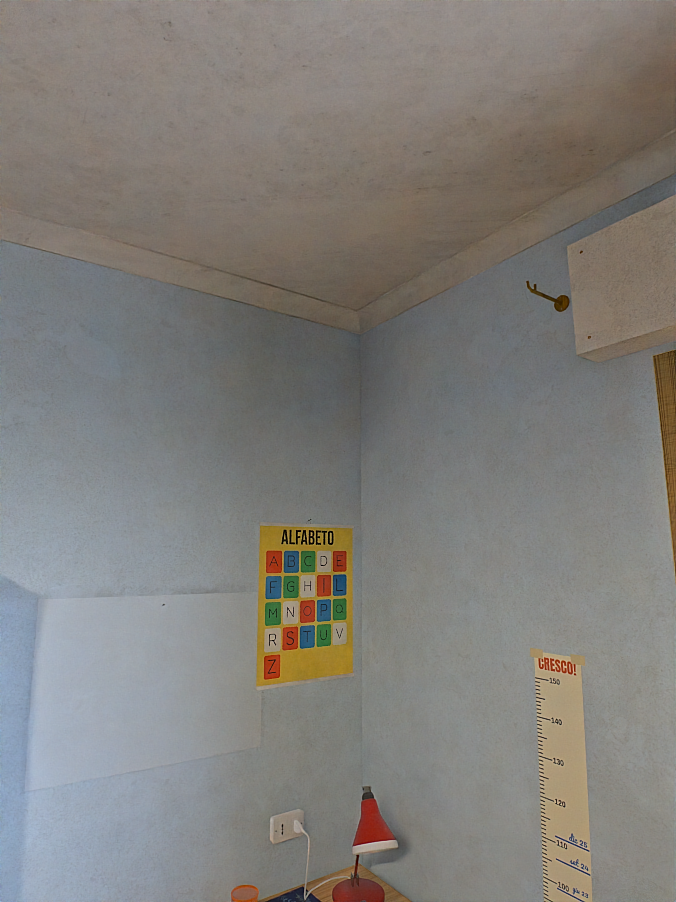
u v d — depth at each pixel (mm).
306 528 2071
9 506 1540
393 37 1051
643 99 1188
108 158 1384
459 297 1902
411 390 2056
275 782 1857
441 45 1067
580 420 1480
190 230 1708
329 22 1020
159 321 1870
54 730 1518
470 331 1843
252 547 1940
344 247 1807
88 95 1185
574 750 1389
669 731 1212
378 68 1123
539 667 1499
